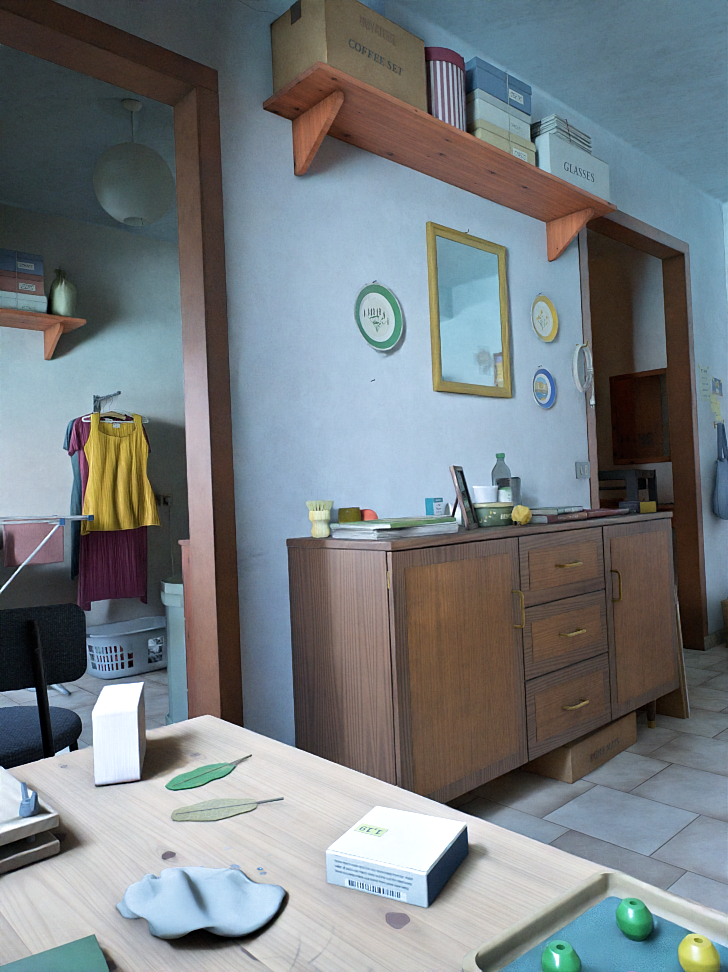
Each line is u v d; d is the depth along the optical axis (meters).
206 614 2.003
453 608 1.954
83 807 0.622
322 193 2.294
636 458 5.320
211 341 1.987
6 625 1.492
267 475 2.105
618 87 3.178
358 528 1.964
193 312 2.022
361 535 1.961
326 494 2.254
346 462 2.317
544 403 3.082
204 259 1.983
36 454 4.153
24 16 1.681
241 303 2.067
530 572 2.205
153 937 0.432
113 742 0.667
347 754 1.941
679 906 0.412
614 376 5.434
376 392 2.421
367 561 1.866
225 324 2.020
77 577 4.284
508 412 2.926
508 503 2.327
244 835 0.558
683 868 1.814
